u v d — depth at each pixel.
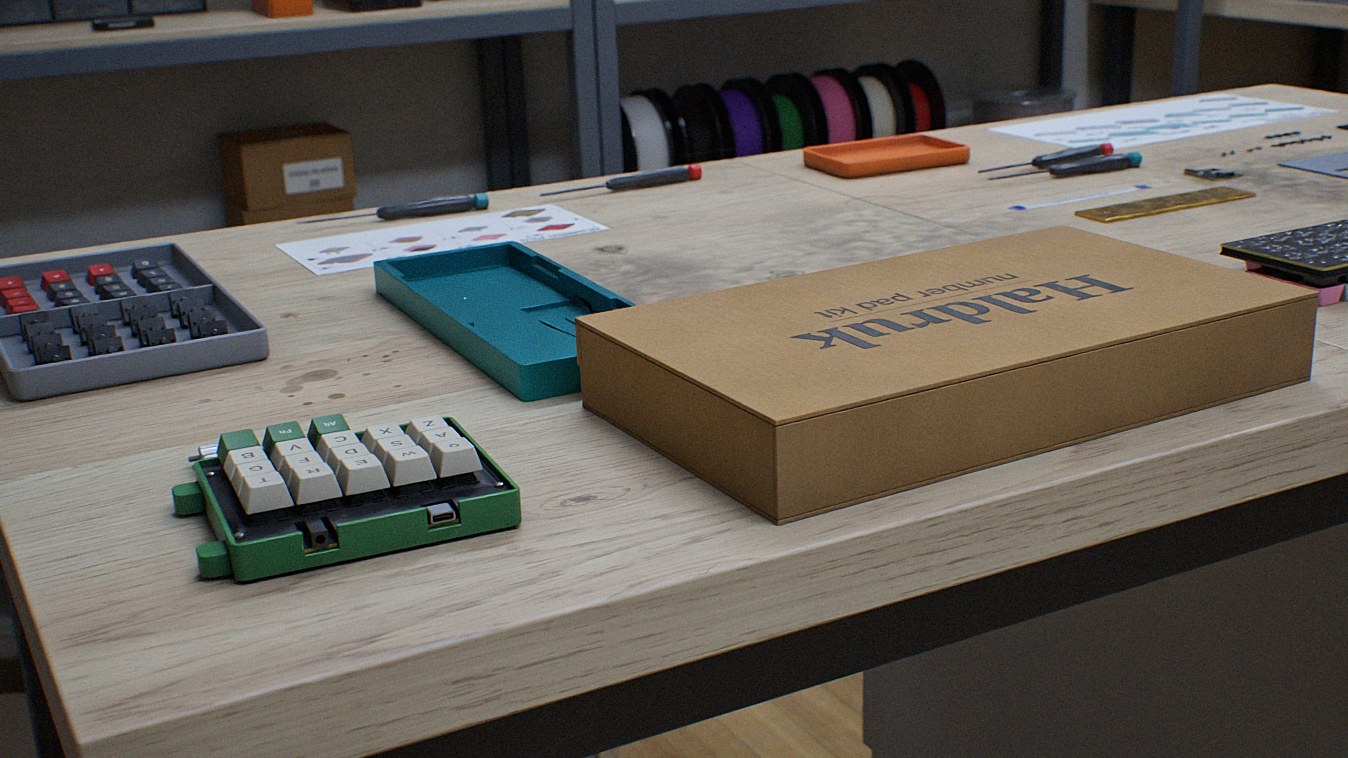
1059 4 3.242
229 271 1.066
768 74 3.016
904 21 3.127
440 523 0.641
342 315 0.958
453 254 1.016
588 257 1.070
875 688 1.541
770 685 0.684
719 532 0.644
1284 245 0.952
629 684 0.649
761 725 2.146
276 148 2.450
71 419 0.799
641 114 2.620
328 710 0.549
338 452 0.665
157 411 0.806
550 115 2.831
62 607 0.601
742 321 0.762
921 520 0.653
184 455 0.746
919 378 0.676
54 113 2.449
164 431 0.778
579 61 2.387
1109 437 0.729
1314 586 1.033
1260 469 0.742
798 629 0.638
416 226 1.170
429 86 2.713
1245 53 3.574
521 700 0.585
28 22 2.216
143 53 2.099
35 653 0.616
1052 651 1.287
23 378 0.821
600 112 2.427
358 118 2.671
